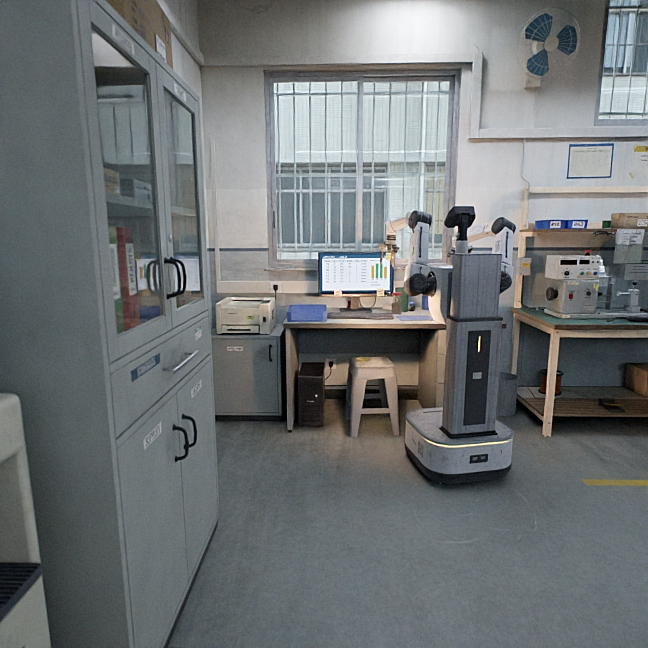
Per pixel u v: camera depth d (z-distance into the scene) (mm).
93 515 1126
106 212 1067
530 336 3642
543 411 3155
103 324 1055
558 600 1676
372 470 2618
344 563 1870
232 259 3596
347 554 1923
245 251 3583
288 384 3047
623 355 3650
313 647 1486
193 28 3190
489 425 2447
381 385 3338
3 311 1040
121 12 1272
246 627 1563
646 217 3251
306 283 3593
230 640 1513
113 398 1103
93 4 1009
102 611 1175
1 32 935
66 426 1086
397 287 3299
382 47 3296
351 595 1702
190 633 1540
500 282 2527
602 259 3521
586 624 1571
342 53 3310
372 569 1835
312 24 3282
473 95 3300
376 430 3163
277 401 3280
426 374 3328
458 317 2326
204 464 1867
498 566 1850
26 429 1090
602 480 2502
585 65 3282
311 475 2565
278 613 1621
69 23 929
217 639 1517
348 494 2374
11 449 887
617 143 3369
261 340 3203
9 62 945
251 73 3351
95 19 1017
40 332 1047
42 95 955
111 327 1092
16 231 1007
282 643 1501
